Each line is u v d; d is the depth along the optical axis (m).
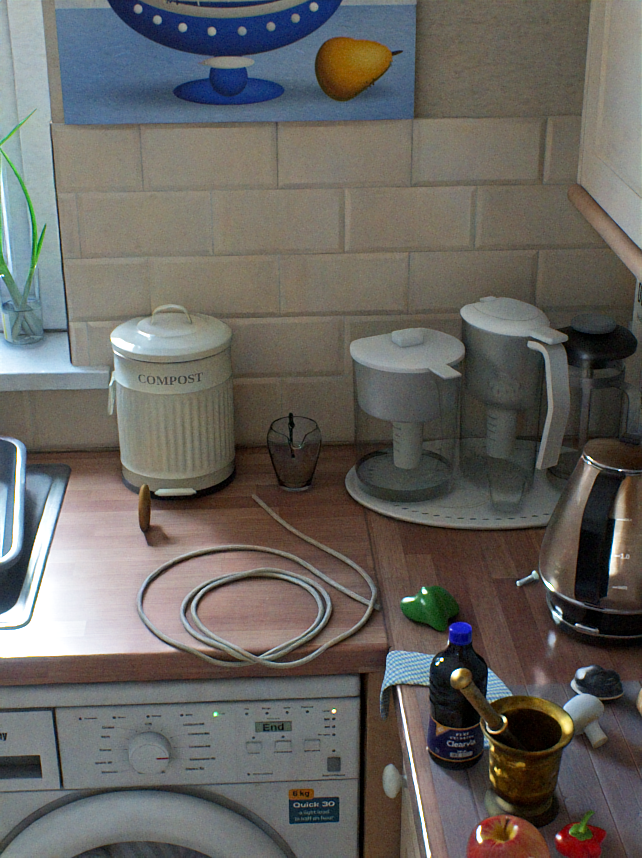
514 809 1.349
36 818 1.775
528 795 1.327
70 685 1.678
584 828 1.286
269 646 1.644
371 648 1.645
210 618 1.703
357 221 2.026
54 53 1.908
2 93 2.085
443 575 1.798
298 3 1.878
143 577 1.797
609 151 1.632
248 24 1.886
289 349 2.107
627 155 1.555
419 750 1.458
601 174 1.652
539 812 1.347
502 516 1.938
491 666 1.603
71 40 1.883
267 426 2.160
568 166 2.007
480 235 2.045
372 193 2.009
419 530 1.913
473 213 2.032
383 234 2.037
